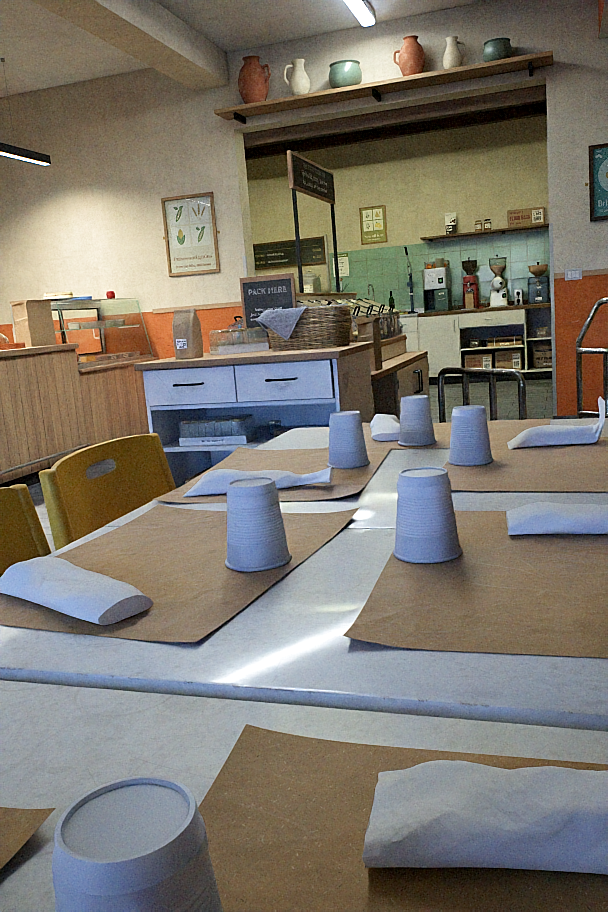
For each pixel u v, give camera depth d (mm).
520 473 1139
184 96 6418
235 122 6331
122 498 1599
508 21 5590
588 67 5493
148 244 6769
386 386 4133
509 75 5655
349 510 990
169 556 878
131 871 254
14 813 423
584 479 1075
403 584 730
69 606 694
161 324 6878
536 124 9281
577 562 752
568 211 5709
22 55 5939
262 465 1361
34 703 557
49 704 554
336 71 5771
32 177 6985
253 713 518
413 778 394
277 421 3479
